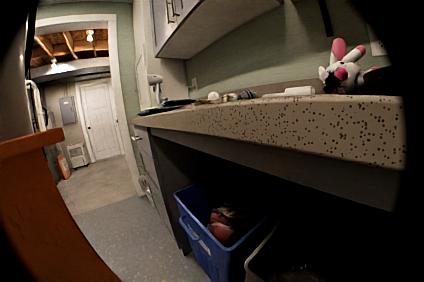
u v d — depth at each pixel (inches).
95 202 53.12
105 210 47.69
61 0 23.52
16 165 2.19
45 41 42.87
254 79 24.05
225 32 24.81
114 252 28.96
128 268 24.68
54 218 3.07
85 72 84.98
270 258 14.13
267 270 15.41
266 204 24.72
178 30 22.62
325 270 9.37
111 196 58.23
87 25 34.95
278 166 4.43
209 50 31.80
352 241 10.54
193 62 38.97
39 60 55.52
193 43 29.34
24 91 2.86
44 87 77.77
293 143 2.77
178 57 37.42
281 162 4.30
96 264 4.08
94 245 30.33
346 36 9.12
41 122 65.70
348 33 8.73
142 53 35.34
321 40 12.10
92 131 116.23
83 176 84.60
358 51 4.78
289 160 4.02
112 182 73.04
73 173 91.99
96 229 37.00
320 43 12.39
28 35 2.52
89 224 39.00
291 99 2.58
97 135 119.68
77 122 101.33
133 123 27.88
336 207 13.22
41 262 2.20
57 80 77.52
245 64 24.62
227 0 14.62
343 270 6.77
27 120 3.05
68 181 76.76
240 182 30.58
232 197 31.18
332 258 8.94
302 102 2.37
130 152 52.58
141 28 34.51
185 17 18.64
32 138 2.34
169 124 9.16
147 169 32.75
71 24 30.37
